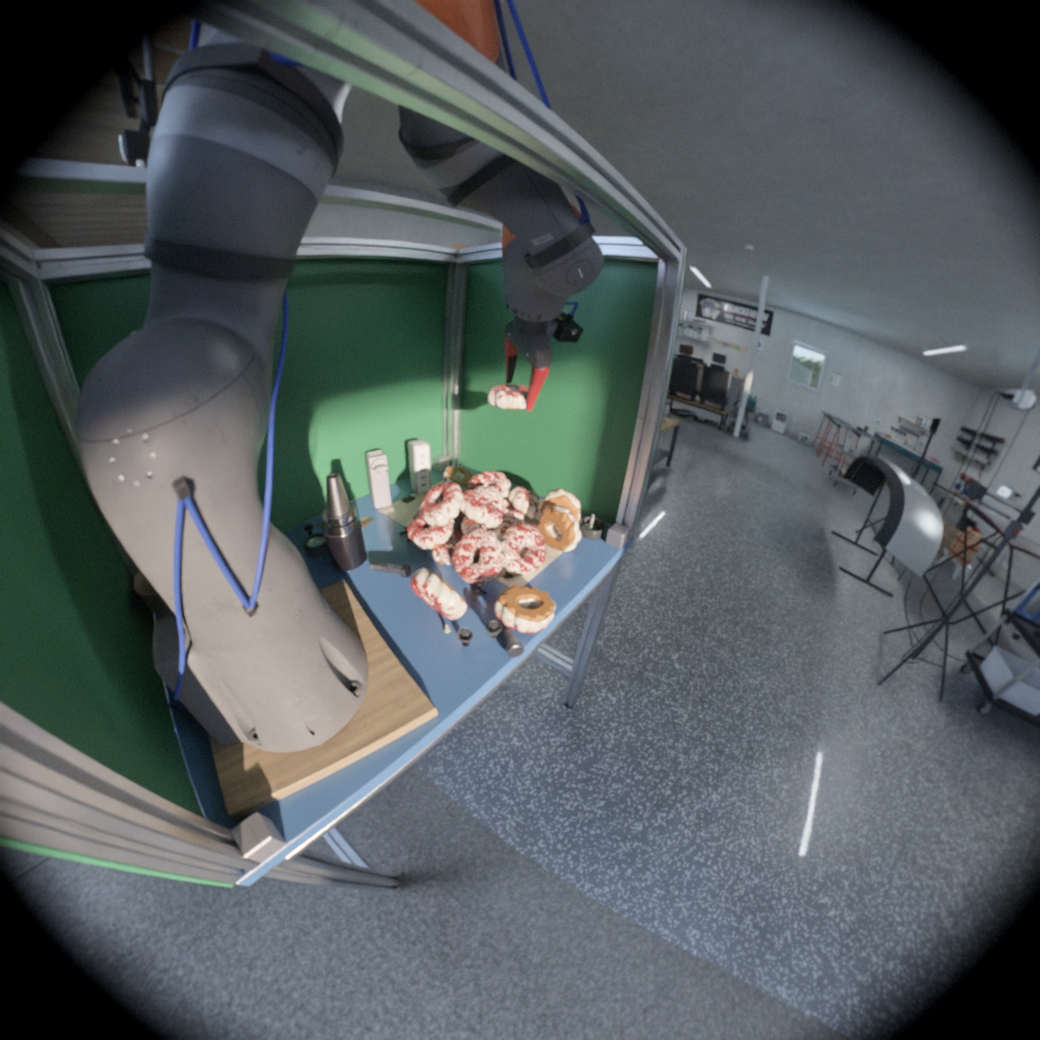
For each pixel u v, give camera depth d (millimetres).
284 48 53
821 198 1227
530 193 269
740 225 2211
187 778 230
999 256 723
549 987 390
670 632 1516
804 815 713
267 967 313
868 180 853
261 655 268
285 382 576
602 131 1278
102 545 291
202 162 85
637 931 505
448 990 368
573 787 916
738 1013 286
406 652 489
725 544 2191
